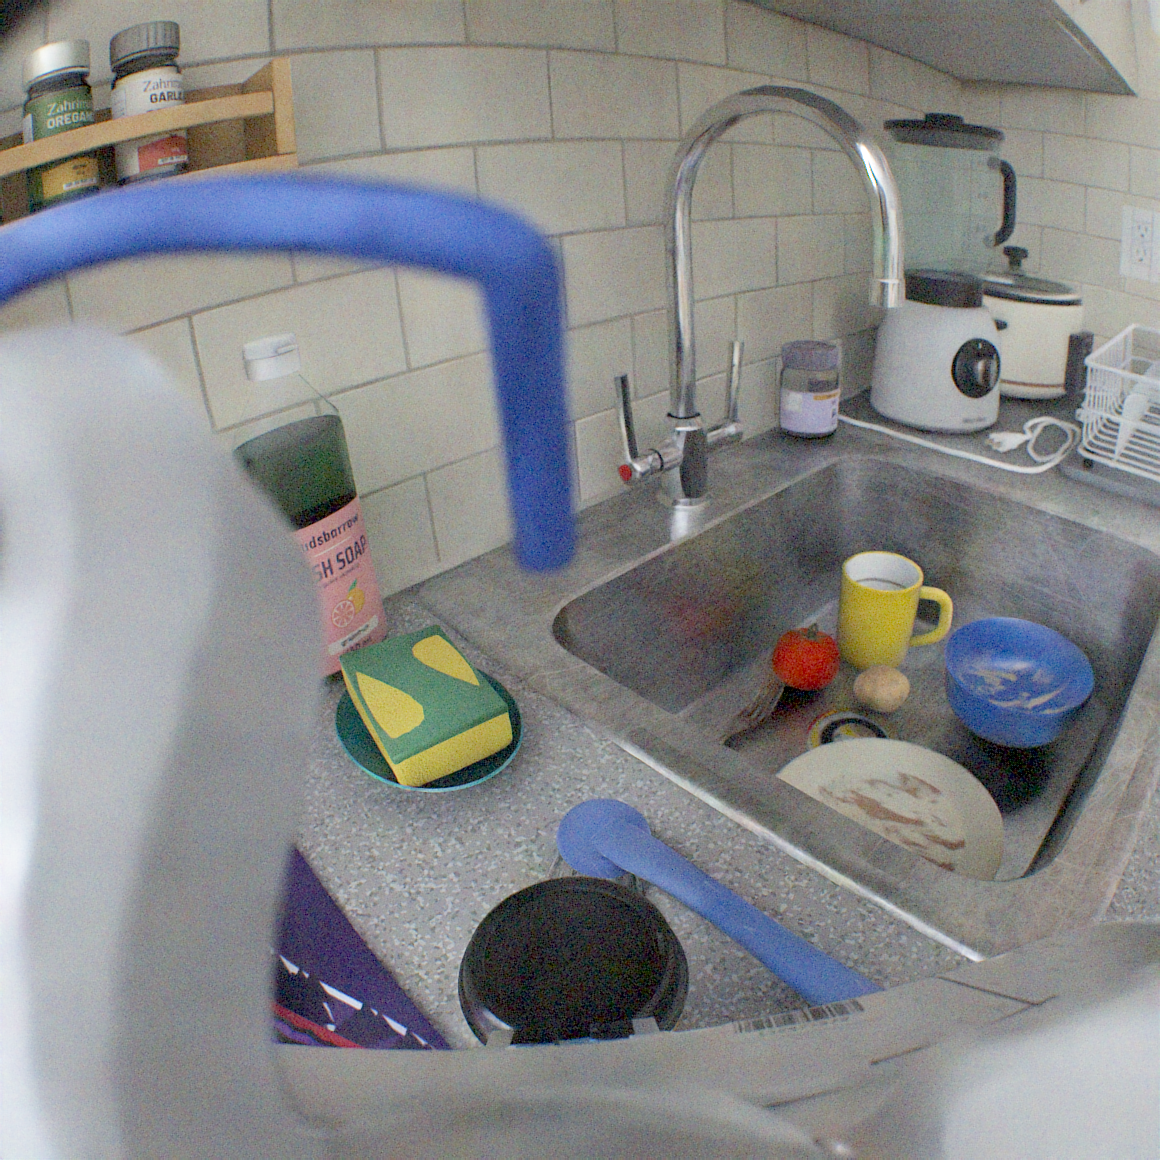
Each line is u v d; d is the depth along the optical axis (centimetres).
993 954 26.2
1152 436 80.5
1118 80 69.3
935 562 75.1
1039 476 70.9
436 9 42.8
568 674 47.1
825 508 77.3
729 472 74.1
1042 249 100.5
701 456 65.3
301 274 44.6
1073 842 30.9
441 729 36.1
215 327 41.7
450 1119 5.0
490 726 37.2
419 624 53.5
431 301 52.1
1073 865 29.6
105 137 27.5
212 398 43.2
